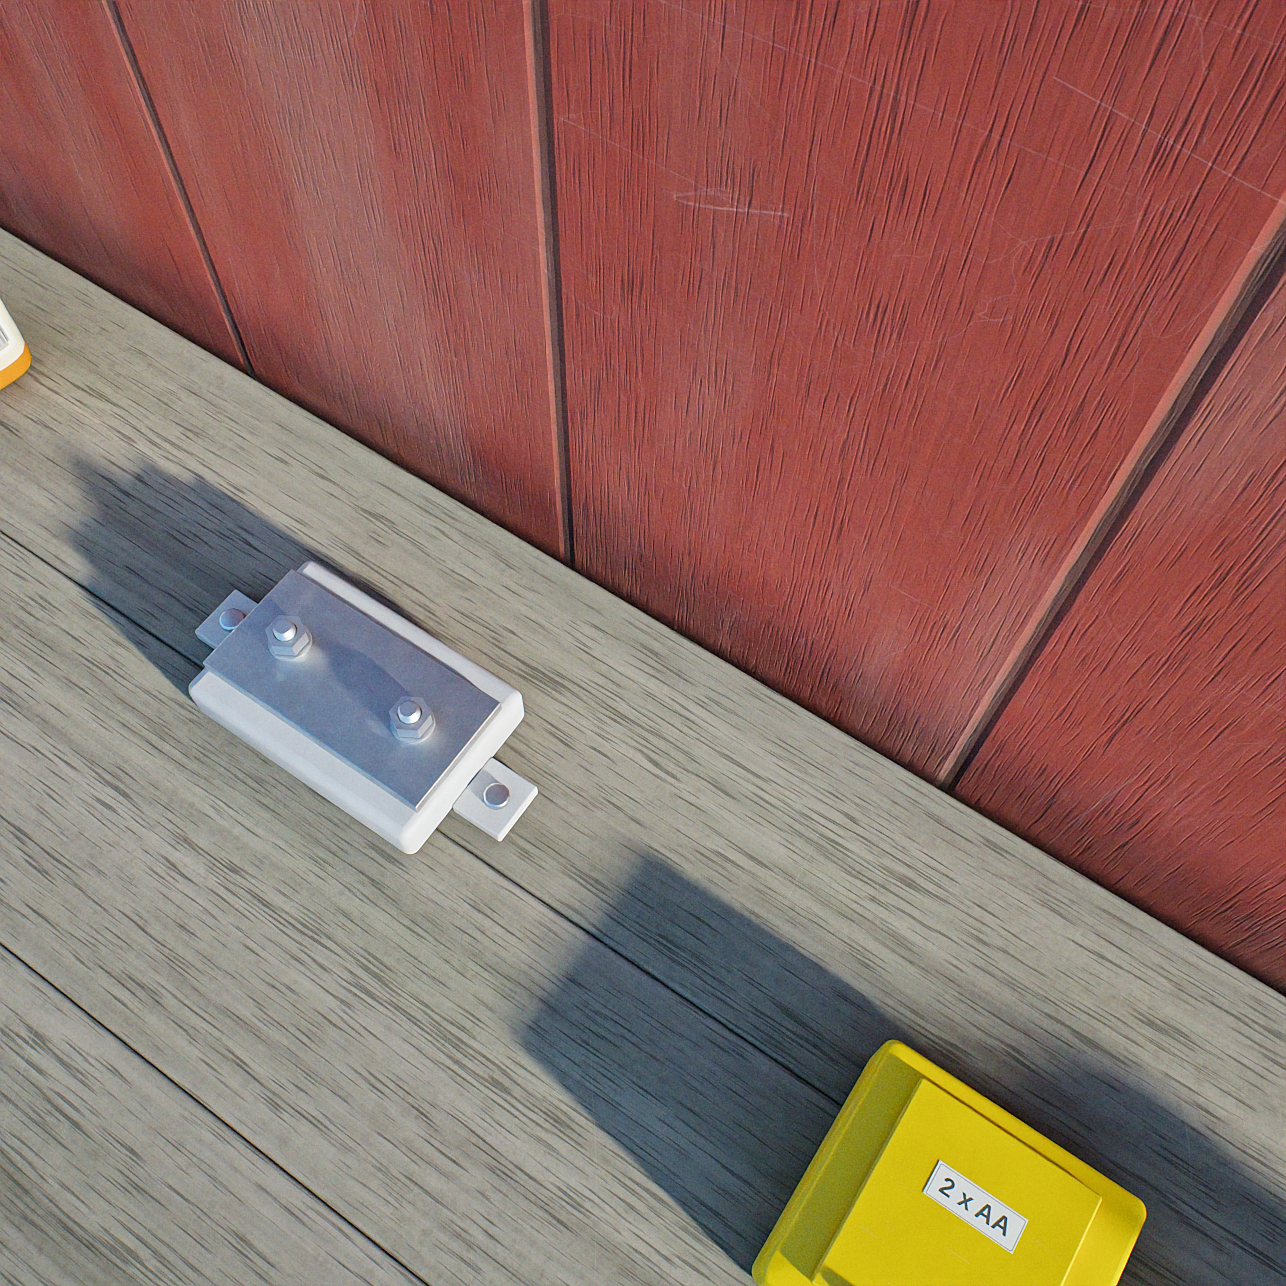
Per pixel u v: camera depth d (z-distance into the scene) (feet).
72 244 2.071
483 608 1.698
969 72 0.898
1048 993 1.471
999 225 0.981
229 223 1.705
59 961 1.467
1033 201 0.947
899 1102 1.322
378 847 1.539
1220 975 1.485
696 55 1.029
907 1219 1.259
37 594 1.695
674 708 1.634
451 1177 1.366
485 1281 1.320
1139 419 1.045
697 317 1.279
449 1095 1.406
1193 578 1.148
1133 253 0.931
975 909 1.516
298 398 2.008
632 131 1.135
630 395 1.455
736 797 1.578
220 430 1.828
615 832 1.553
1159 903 1.625
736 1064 1.427
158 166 1.700
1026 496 1.195
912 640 1.497
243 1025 1.437
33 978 1.457
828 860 1.542
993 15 0.856
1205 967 1.489
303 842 1.540
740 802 1.575
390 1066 1.419
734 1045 1.437
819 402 1.268
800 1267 1.247
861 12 0.912
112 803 1.559
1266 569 1.088
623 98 1.111
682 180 1.145
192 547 1.734
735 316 1.244
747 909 1.511
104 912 1.495
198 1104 1.398
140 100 1.597
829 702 1.736
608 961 1.479
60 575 1.710
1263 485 1.022
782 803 1.575
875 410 1.228
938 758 1.676
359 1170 1.368
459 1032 1.438
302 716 1.521
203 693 1.555
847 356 1.193
